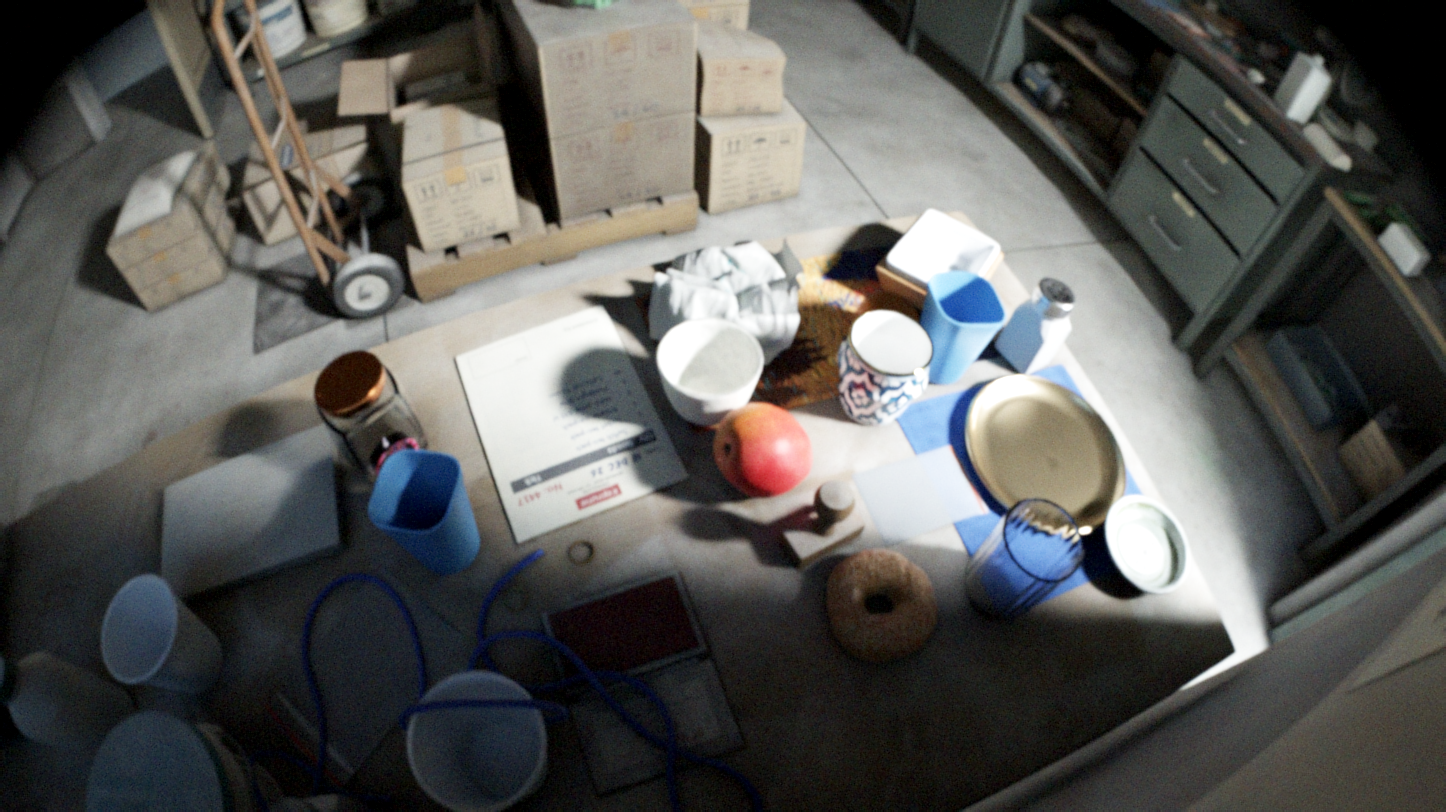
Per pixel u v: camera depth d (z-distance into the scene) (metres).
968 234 0.677
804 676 0.542
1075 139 1.949
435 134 1.523
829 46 2.414
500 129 1.528
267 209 1.750
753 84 1.596
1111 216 2.078
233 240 1.881
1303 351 1.661
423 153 1.489
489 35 1.567
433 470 0.509
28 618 0.517
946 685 0.543
